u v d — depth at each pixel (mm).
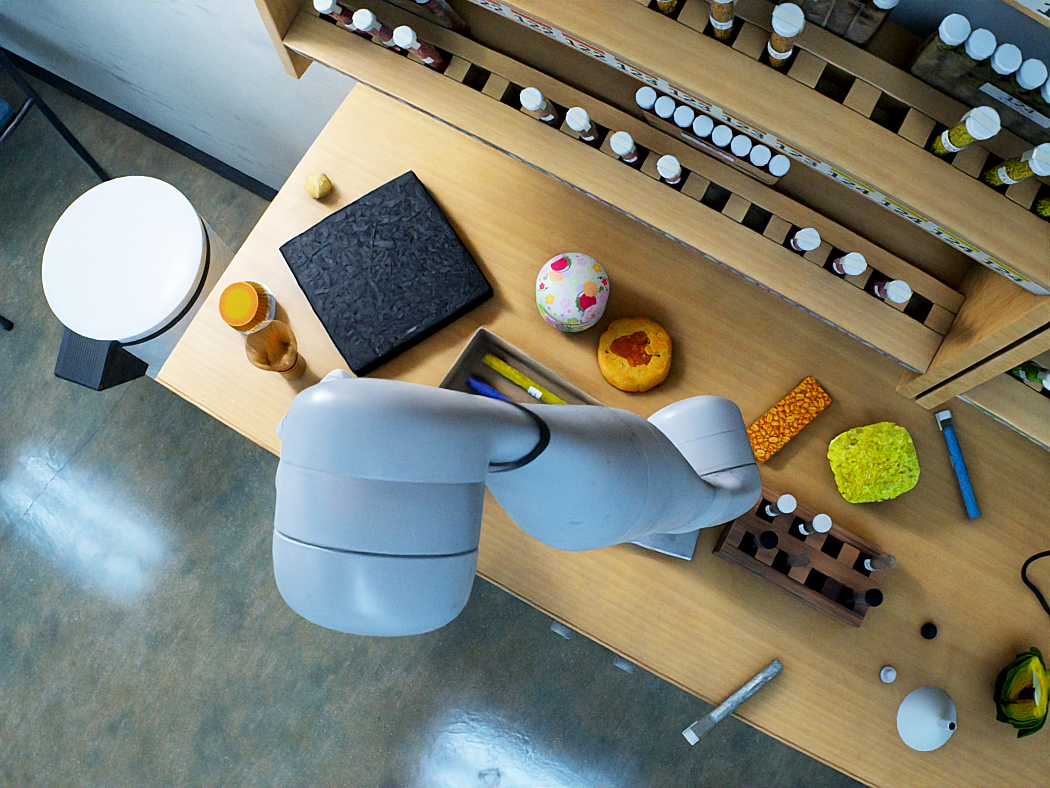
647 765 1818
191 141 2010
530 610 1896
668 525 618
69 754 1814
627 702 1850
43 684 1850
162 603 1897
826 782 1804
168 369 1092
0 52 1575
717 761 1819
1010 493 1052
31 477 1961
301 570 358
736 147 692
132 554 1922
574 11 592
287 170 1821
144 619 1888
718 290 1113
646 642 1015
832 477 1059
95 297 1428
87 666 1862
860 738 986
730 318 1105
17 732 1823
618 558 1038
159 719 1837
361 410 354
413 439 357
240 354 1096
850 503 1051
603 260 1123
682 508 609
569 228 1133
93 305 1425
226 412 1079
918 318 797
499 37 857
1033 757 975
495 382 1084
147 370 1637
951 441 1054
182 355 1096
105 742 1823
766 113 576
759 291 1113
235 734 1832
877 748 983
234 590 1905
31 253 2092
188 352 1097
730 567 1035
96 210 1466
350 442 352
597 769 1817
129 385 2012
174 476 1963
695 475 619
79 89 2099
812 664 1007
